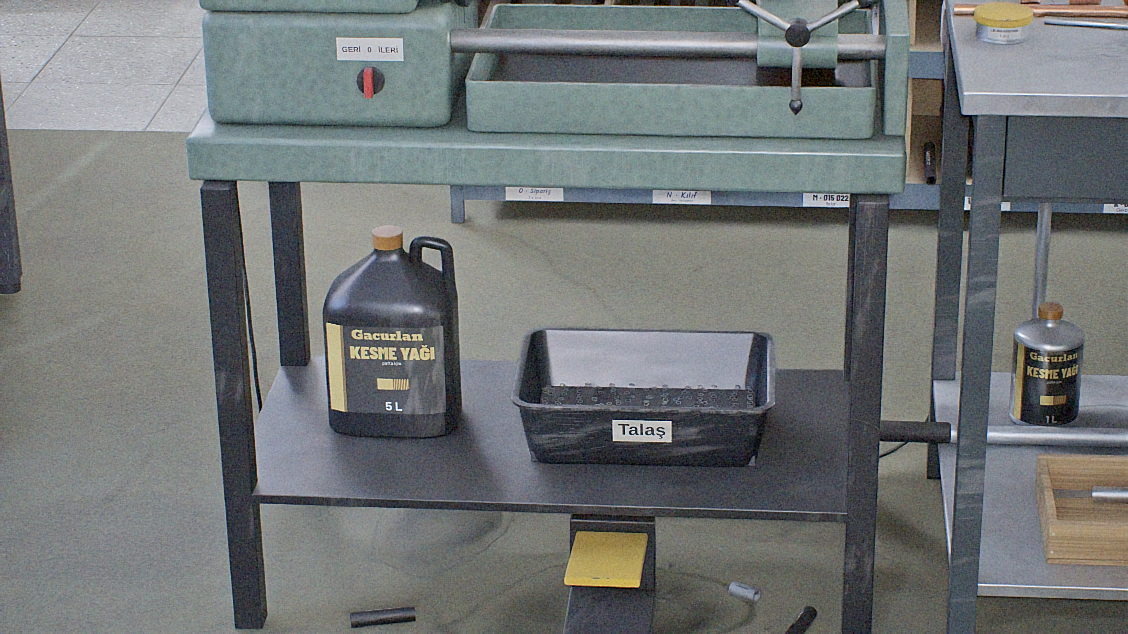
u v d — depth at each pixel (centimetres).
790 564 365.6
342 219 488.0
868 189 318.2
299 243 370.9
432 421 355.3
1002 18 311.4
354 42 320.5
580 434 345.6
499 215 488.7
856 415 329.1
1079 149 300.8
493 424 360.2
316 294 455.7
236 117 326.4
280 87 324.0
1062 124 299.7
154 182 507.3
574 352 366.0
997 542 336.4
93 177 510.3
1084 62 306.1
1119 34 315.7
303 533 376.0
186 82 562.8
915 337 435.4
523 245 474.9
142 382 423.6
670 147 318.6
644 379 366.3
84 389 421.5
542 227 482.8
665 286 456.7
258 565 347.4
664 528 375.8
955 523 323.1
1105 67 304.3
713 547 370.4
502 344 435.2
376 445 354.8
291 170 324.3
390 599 358.3
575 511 338.8
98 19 605.6
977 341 312.3
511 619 352.9
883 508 380.4
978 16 313.2
